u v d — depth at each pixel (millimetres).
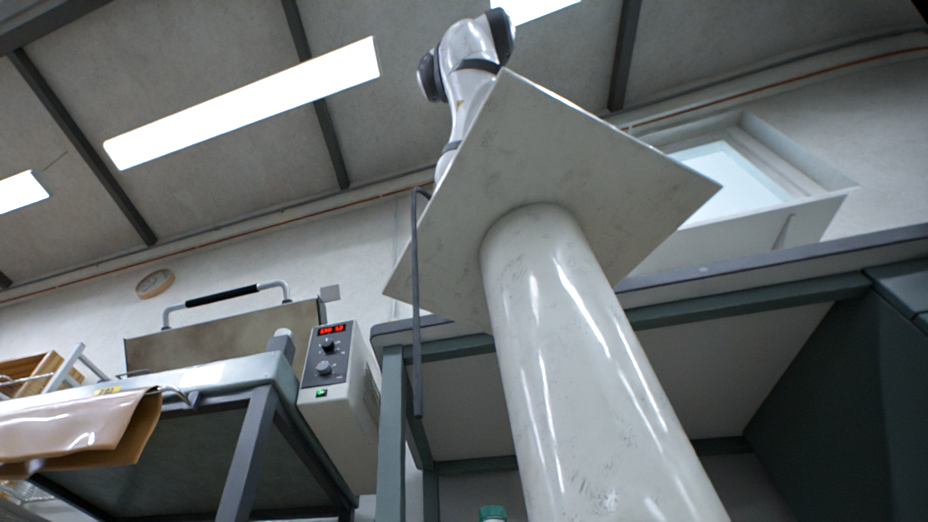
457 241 636
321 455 1075
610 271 653
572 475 342
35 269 3950
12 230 3642
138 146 2285
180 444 1091
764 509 1066
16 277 4044
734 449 1107
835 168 1716
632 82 2511
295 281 2454
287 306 1443
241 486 720
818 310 810
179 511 1446
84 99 2812
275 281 1530
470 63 823
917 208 1484
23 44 2531
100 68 2669
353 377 953
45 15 2417
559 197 573
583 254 505
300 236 2799
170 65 2624
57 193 3343
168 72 2653
